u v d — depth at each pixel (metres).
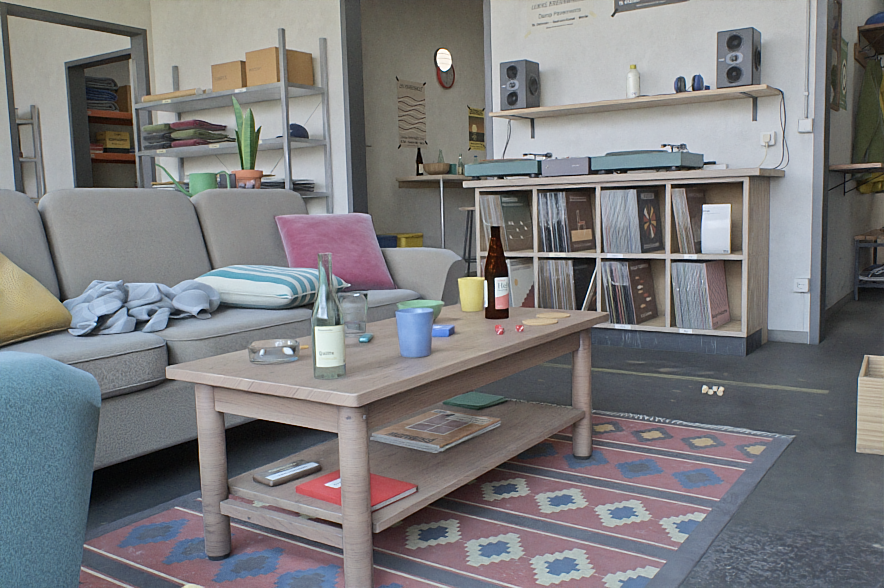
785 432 2.517
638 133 4.385
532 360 2.009
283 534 1.823
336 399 1.388
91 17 6.153
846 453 2.297
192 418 2.136
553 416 2.200
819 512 1.876
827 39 3.838
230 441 2.587
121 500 2.081
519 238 4.467
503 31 4.783
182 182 6.122
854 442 2.397
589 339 2.255
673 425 2.612
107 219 2.516
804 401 2.889
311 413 1.500
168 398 2.070
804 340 4.012
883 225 7.208
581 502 1.966
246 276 2.484
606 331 4.103
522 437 2.011
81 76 7.423
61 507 0.975
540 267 4.248
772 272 4.070
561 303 4.196
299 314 2.452
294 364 1.641
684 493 2.007
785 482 2.078
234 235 2.915
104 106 8.132
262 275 2.490
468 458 1.856
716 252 3.773
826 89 3.868
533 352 2.012
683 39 4.197
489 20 4.820
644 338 3.993
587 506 1.940
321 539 1.517
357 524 1.450
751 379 3.260
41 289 2.060
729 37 3.784
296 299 2.448
